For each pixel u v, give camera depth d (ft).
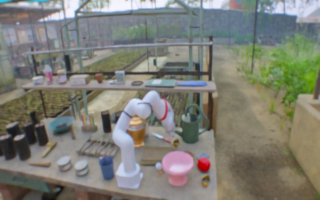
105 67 24.533
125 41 41.940
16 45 36.007
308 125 7.058
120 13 8.044
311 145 6.802
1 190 4.931
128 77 21.968
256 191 6.693
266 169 7.639
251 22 45.779
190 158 3.790
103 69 23.369
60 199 5.223
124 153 3.532
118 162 4.411
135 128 4.648
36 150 4.882
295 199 6.173
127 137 3.548
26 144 4.509
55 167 4.252
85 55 38.048
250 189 6.796
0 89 19.126
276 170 7.519
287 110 12.385
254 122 11.271
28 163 4.387
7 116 12.283
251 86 17.210
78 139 5.357
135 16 51.222
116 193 3.635
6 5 25.929
